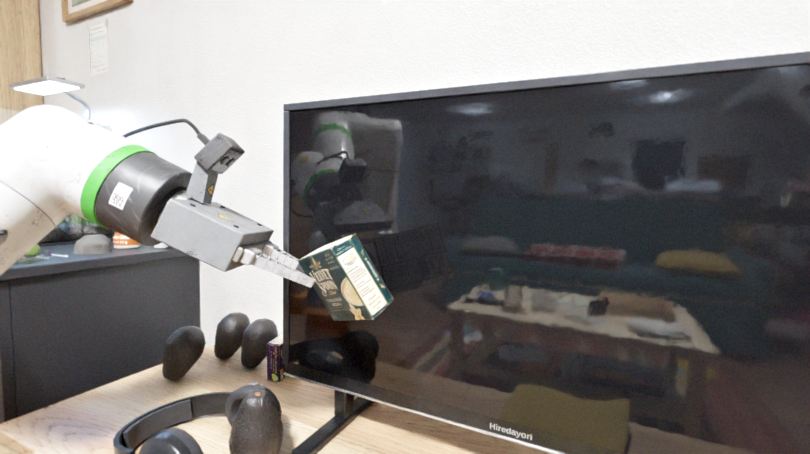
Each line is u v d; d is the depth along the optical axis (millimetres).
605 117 411
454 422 509
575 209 429
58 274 786
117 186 415
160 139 1109
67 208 430
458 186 486
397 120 517
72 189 412
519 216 456
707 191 377
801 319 353
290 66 889
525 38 665
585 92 418
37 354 763
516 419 473
